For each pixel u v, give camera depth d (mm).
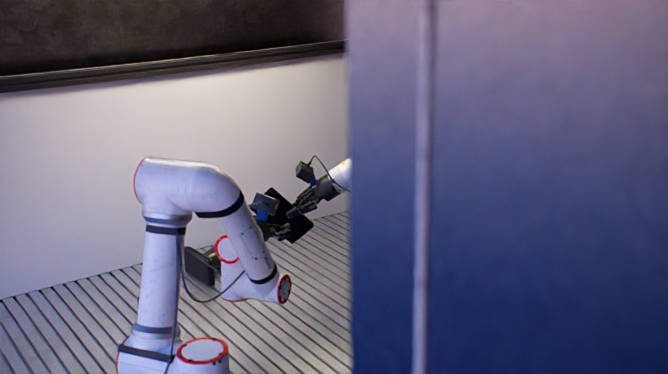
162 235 1833
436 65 556
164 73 2649
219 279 2695
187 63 2685
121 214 2741
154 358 1823
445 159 568
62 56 2631
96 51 2686
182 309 2494
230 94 2852
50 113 2519
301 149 3090
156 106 2707
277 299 2067
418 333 633
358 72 629
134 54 2760
